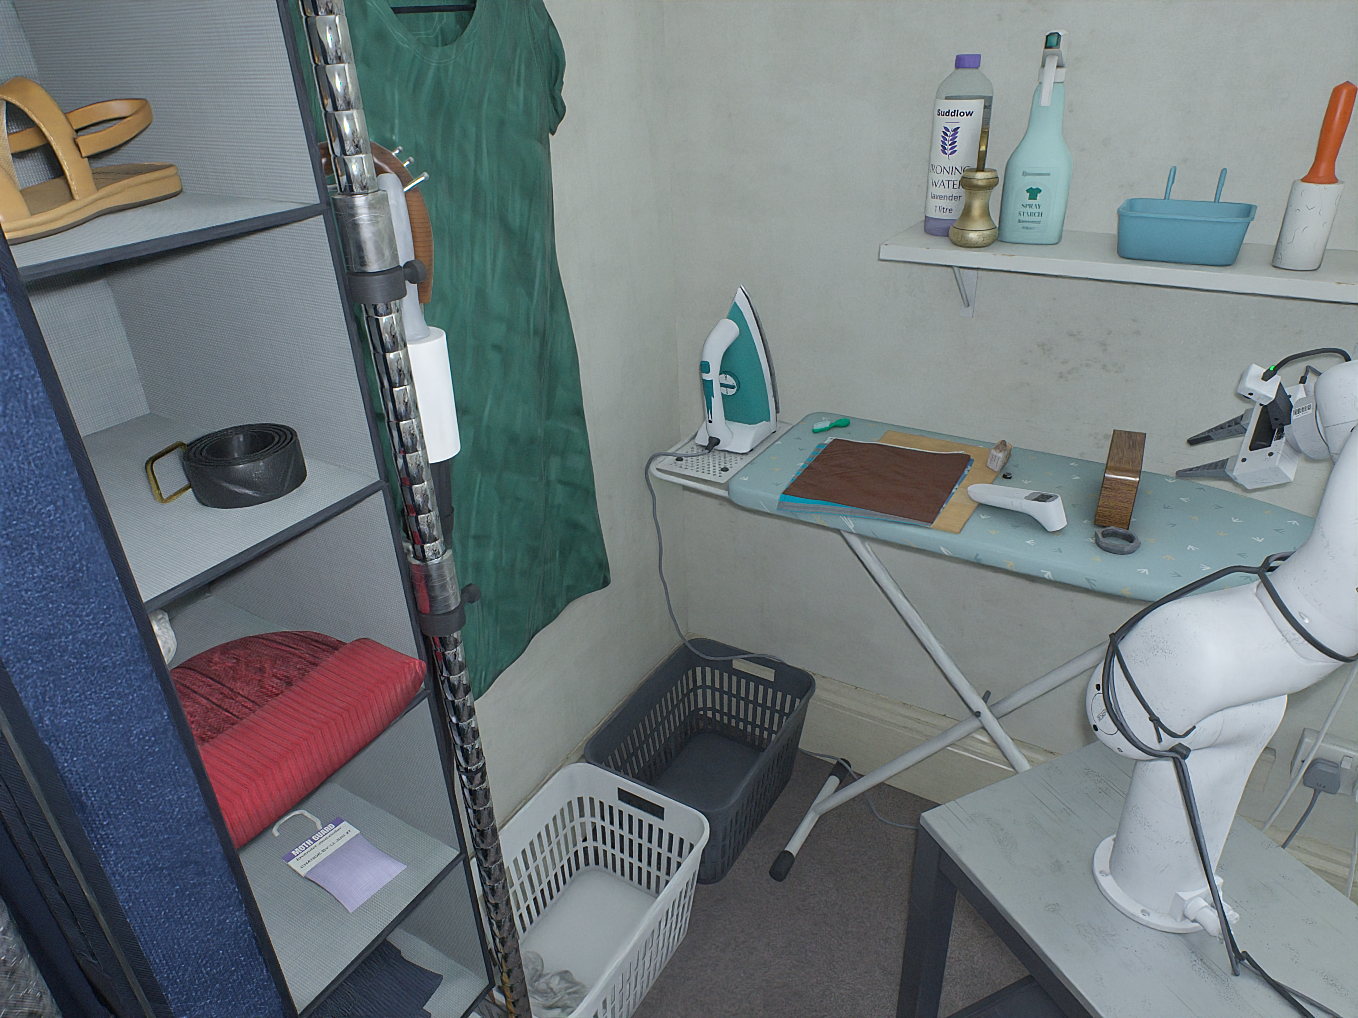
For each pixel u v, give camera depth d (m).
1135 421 1.440
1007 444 1.437
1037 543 1.251
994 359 1.515
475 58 1.107
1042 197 1.263
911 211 1.484
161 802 0.439
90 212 0.544
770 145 1.561
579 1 1.375
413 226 0.738
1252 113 1.198
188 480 0.683
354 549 0.734
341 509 0.640
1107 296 1.384
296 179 0.580
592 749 1.821
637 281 1.671
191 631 0.851
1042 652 1.702
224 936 0.490
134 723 0.418
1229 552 1.212
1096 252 1.245
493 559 1.365
